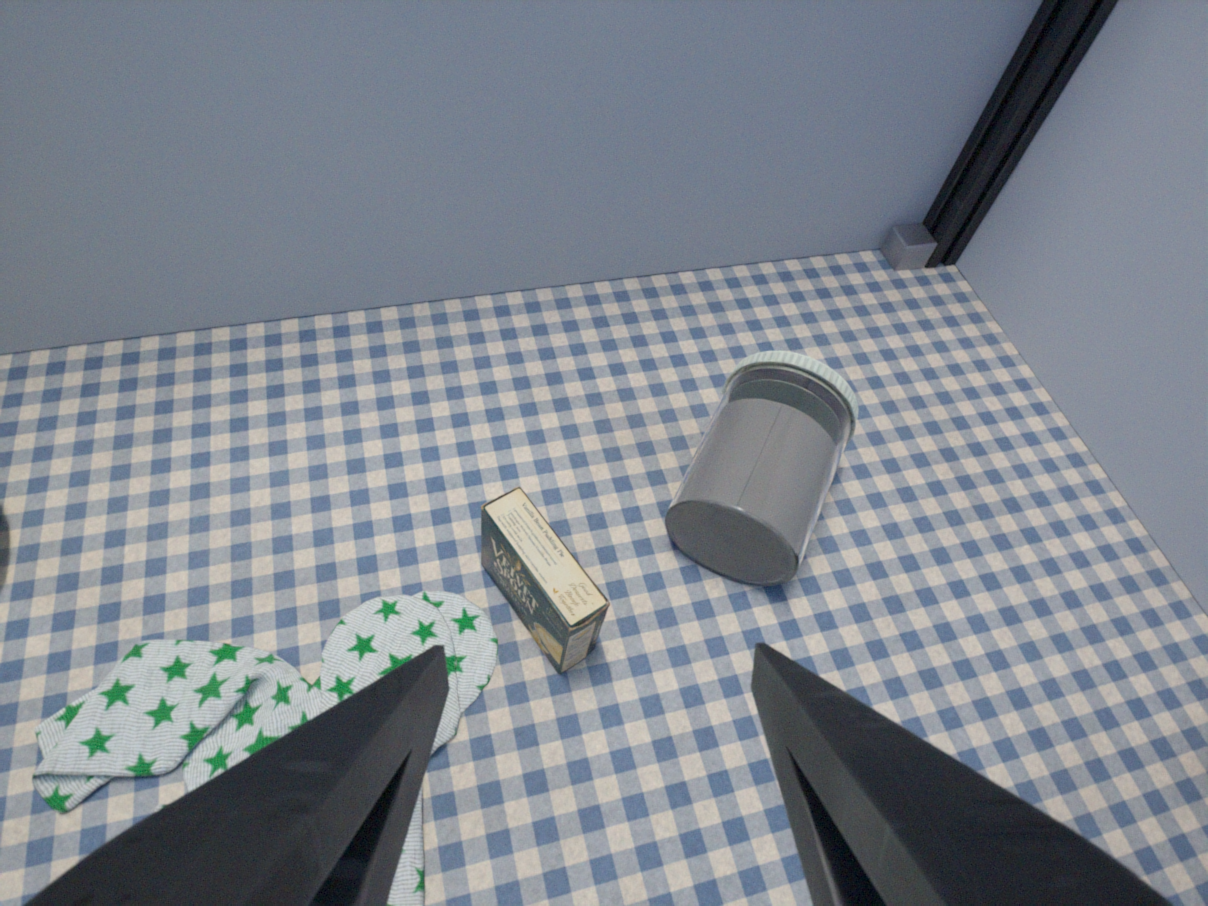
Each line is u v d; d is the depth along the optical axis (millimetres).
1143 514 690
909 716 574
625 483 667
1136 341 670
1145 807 550
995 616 627
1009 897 68
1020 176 763
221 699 516
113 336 700
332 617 576
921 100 717
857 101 700
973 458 718
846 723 100
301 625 571
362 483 643
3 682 527
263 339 721
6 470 619
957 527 673
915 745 94
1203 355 614
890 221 845
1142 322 661
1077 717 585
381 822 105
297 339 724
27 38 487
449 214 687
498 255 741
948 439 728
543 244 745
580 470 671
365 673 549
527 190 688
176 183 596
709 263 826
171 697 524
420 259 721
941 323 818
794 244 836
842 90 686
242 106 560
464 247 723
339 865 101
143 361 694
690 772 537
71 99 525
